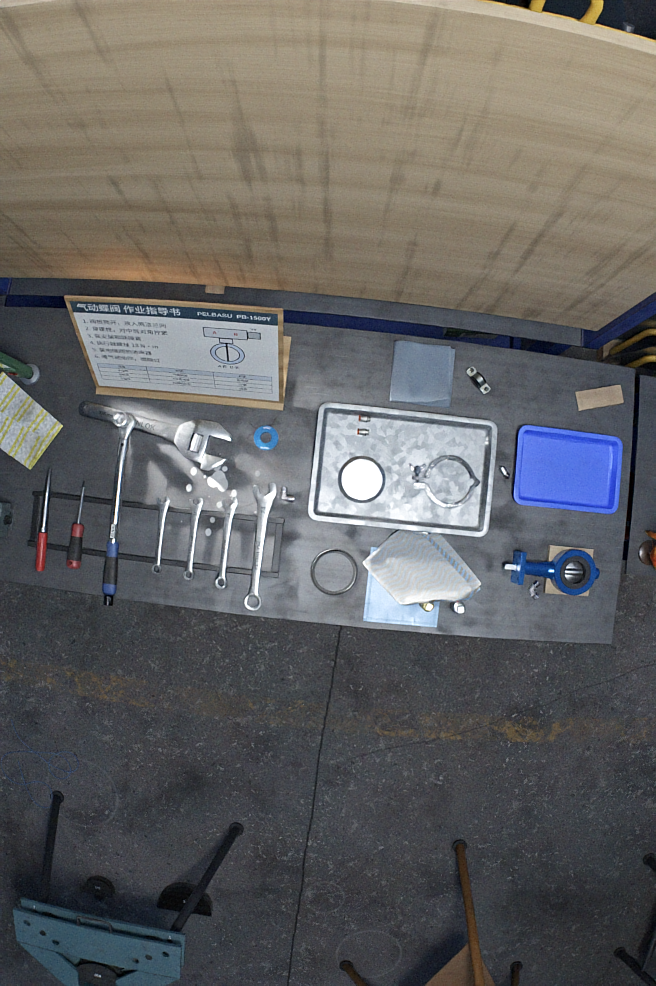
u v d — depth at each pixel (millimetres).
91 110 786
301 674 2407
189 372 1548
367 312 1647
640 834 2380
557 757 2394
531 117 722
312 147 872
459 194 965
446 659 2409
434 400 1614
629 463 1634
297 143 864
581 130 728
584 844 2379
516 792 2389
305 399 1639
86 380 1641
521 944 2361
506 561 1625
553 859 2377
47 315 1647
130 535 1627
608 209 924
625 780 2389
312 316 2273
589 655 2409
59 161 936
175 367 1536
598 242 1050
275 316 1359
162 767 2393
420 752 2396
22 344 1645
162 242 1286
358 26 596
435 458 1630
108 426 1637
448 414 1638
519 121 737
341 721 2401
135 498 1630
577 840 2380
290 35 621
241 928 2366
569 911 2367
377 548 1616
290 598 1622
